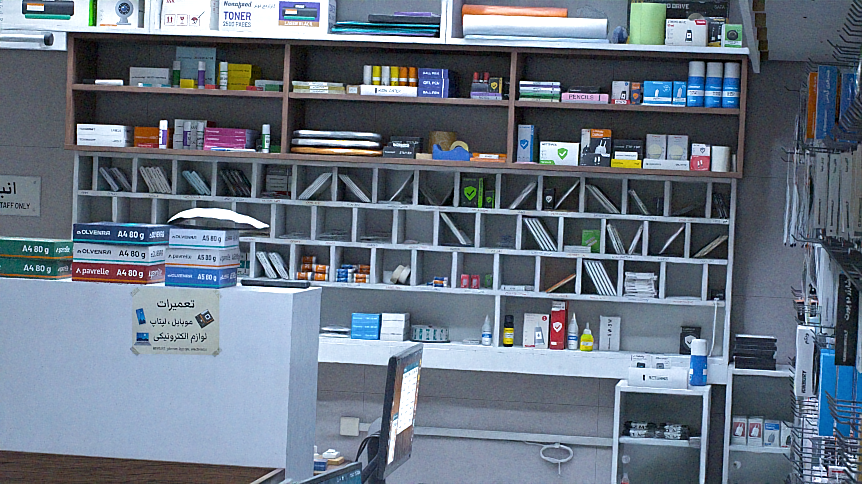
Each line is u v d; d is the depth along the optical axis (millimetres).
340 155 7207
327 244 7307
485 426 7401
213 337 5912
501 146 7370
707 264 7115
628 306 7312
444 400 7421
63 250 6068
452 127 7394
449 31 7097
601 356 7174
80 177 7461
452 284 7246
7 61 7632
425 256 7414
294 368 5942
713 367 7118
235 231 6076
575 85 7327
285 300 5880
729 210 7252
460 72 7386
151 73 7336
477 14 7167
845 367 4365
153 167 7407
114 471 5945
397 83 7175
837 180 4567
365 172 7439
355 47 7210
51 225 7621
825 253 4616
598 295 7172
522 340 7370
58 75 7604
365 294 7449
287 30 7193
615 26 7291
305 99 7323
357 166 7285
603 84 7312
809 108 5295
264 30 7203
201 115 7528
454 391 7415
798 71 7212
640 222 7299
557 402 7361
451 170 7237
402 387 5892
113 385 5960
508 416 7388
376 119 7434
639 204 7154
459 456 7418
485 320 7277
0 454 5994
